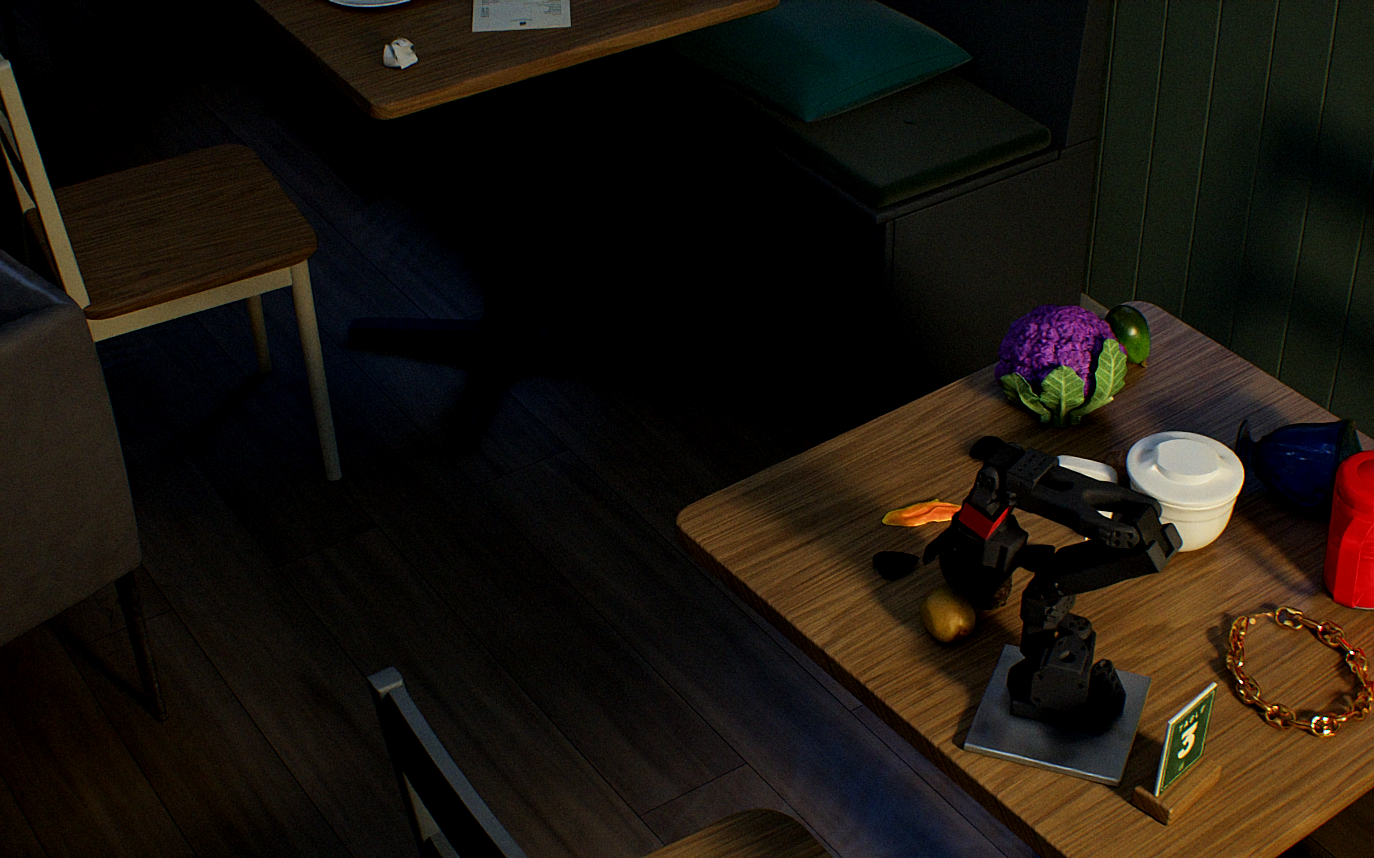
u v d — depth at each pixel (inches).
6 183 168.65
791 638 79.61
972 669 76.87
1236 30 123.00
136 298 120.32
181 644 122.40
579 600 125.25
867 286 134.09
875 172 130.08
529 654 121.44
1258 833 69.75
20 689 119.22
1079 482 71.11
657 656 121.15
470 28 121.86
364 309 151.60
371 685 70.04
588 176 161.97
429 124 174.66
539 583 126.57
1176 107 130.07
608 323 149.50
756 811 86.94
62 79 171.25
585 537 130.06
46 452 101.66
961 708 75.22
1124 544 69.35
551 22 121.98
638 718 117.00
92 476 104.62
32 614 105.46
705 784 112.76
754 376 143.86
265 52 183.74
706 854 85.02
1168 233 135.10
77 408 102.16
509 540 129.94
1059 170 136.71
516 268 141.28
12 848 108.98
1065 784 71.99
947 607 77.24
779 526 83.86
